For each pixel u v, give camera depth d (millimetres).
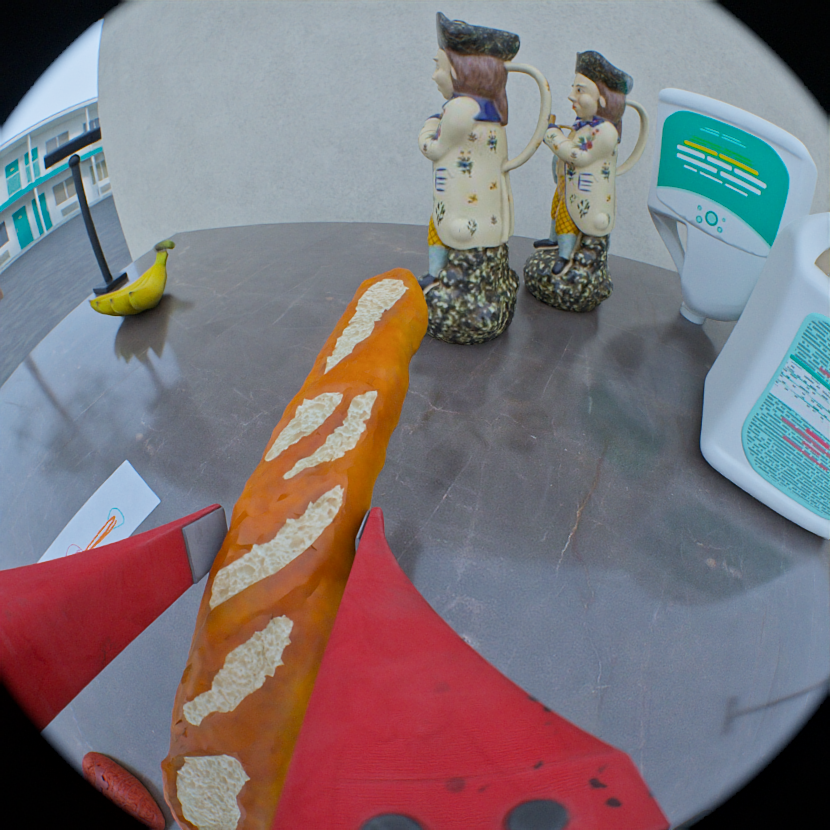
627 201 645
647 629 166
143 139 689
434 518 228
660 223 393
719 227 288
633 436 273
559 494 238
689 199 308
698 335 386
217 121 662
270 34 485
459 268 301
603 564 201
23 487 214
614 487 240
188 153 732
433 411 293
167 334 382
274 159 738
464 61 183
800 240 129
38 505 205
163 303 441
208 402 300
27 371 349
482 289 310
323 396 119
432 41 489
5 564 152
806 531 186
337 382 121
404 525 225
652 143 532
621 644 163
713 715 112
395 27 472
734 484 232
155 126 660
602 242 342
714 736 99
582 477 247
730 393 215
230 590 80
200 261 540
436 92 577
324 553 86
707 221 299
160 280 438
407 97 595
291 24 467
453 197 260
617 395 306
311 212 836
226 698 62
